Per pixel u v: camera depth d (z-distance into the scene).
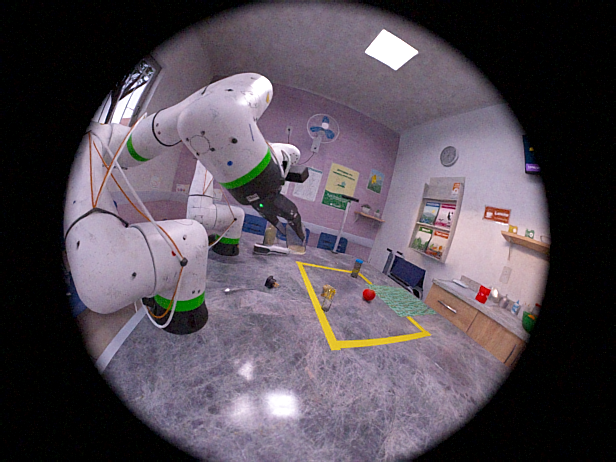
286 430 0.166
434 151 1.554
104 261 0.117
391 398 0.250
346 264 1.329
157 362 0.195
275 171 0.276
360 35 0.715
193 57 0.909
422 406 0.212
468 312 0.656
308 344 0.409
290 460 0.109
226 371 0.256
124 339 0.189
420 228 1.690
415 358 0.393
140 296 0.180
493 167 0.816
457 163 1.233
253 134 0.204
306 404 0.229
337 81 1.517
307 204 2.255
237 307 0.478
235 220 0.805
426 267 1.521
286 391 0.252
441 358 0.384
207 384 0.209
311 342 0.419
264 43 0.983
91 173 0.113
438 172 1.502
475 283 0.925
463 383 0.250
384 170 2.332
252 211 2.134
